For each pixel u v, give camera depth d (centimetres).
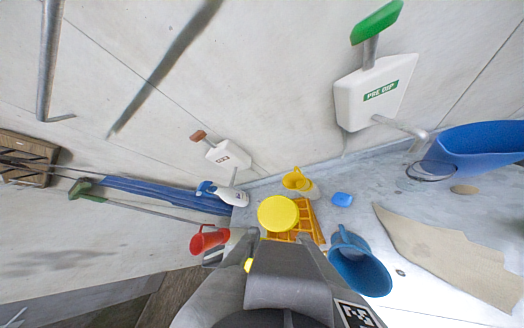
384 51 17.7
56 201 59.0
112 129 28.9
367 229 28.2
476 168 22.0
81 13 14.1
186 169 46.2
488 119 29.0
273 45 16.9
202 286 5.4
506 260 18.0
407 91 22.8
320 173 45.9
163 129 29.2
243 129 29.8
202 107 24.6
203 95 22.5
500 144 22.4
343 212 33.1
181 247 92.5
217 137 32.0
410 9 14.4
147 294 132.2
